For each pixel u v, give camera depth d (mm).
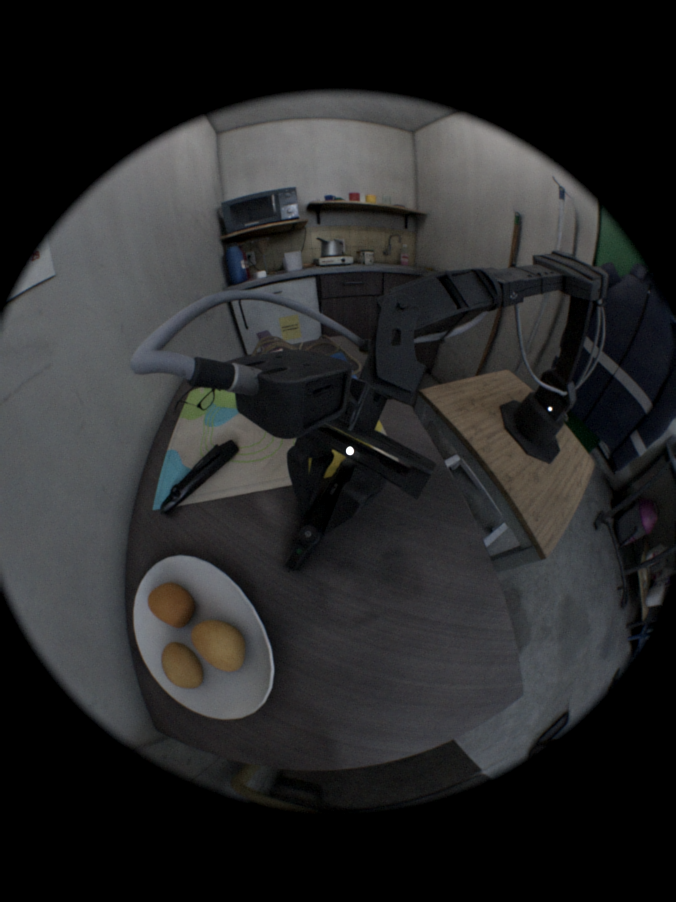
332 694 105
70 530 92
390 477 146
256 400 78
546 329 500
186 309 53
